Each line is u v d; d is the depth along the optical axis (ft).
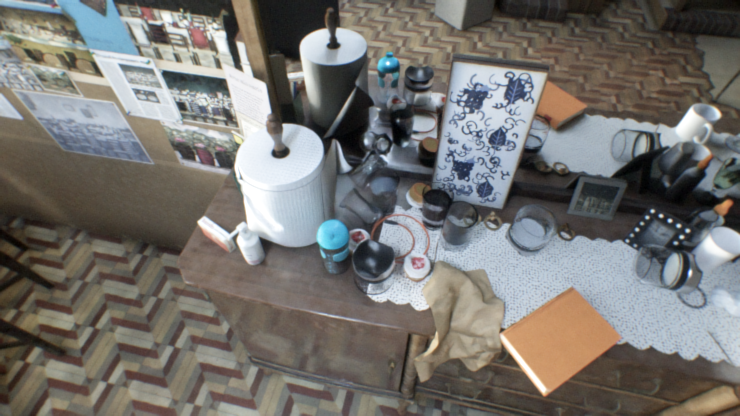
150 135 4.833
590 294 3.330
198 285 3.352
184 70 3.945
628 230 3.714
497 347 3.167
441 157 3.587
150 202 6.061
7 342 5.527
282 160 3.040
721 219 3.331
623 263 3.502
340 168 3.575
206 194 5.564
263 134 3.207
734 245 3.270
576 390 3.888
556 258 3.526
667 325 3.178
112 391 5.717
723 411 3.297
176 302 6.523
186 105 4.308
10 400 5.635
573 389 3.884
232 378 5.836
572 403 4.193
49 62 4.245
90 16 3.687
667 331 3.149
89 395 5.682
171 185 5.578
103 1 3.531
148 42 3.770
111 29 3.749
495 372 3.979
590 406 3.882
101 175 5.768
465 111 3.256
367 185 4.007
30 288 6.644
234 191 3.946
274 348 4.475
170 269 6.875
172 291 6.635
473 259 3.512
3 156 5.943
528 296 3.310
